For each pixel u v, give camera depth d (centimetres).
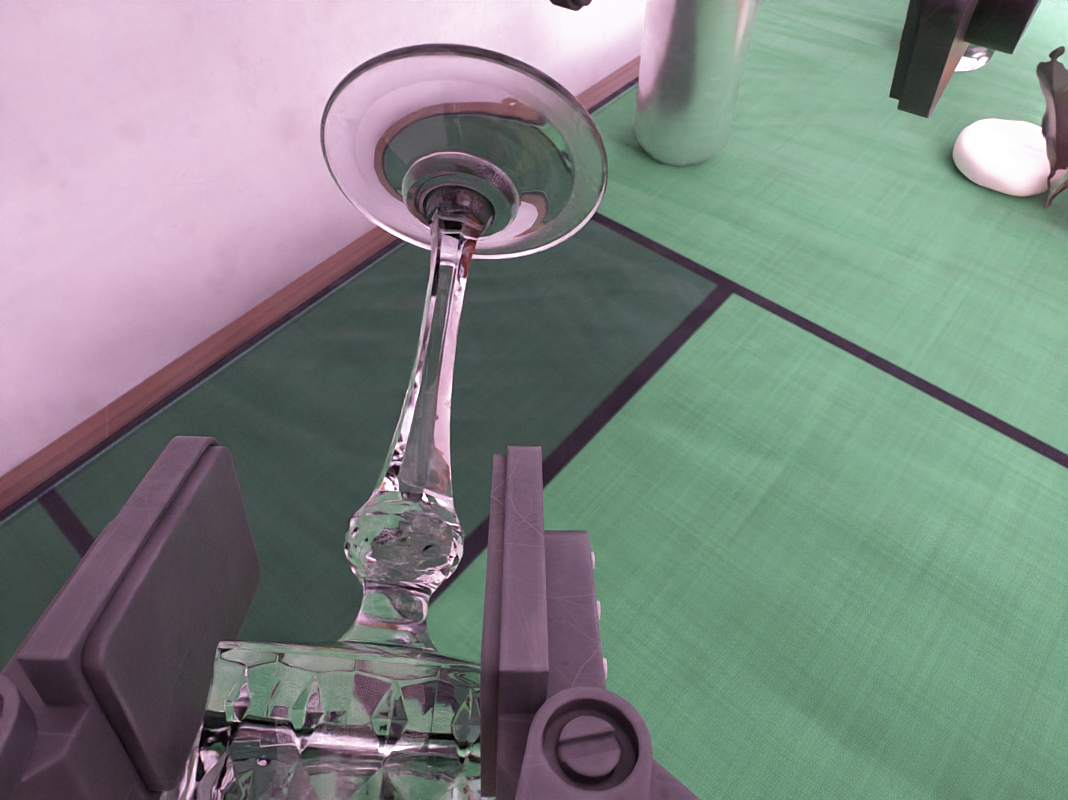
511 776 6.7
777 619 23.7
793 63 47.0
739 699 22.1
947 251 35.0
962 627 23.3
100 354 37.7
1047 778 20.5
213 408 29.8
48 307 34.1
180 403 30.0
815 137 41.5
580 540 9.5
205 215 38.2
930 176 38.9
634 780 6.2
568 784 6.1
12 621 24.1
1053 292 33.1
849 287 33.5
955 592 24.1
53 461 28.4
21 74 28.2
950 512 26.0
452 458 28.0
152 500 8.6
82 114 30.8
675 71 35.0
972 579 24.4
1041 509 26.0
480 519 26.3
